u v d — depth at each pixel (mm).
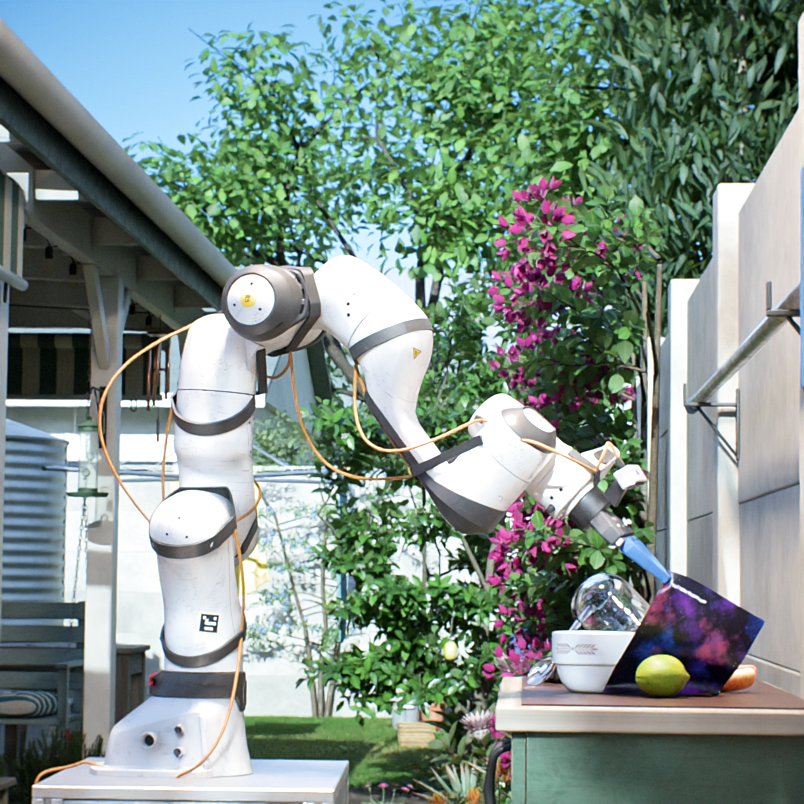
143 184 6680
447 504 2925
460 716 10546
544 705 2769
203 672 3011
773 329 3257
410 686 9800
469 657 10348
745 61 19239
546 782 2749
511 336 10361
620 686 3027
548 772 2750
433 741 8116
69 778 2943
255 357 3068
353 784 11332
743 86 18116
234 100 28869
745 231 4513
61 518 13813
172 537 2956
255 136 29536
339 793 3023
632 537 3000
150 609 16934
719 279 4666
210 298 8816
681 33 18505
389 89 27337
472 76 27853
